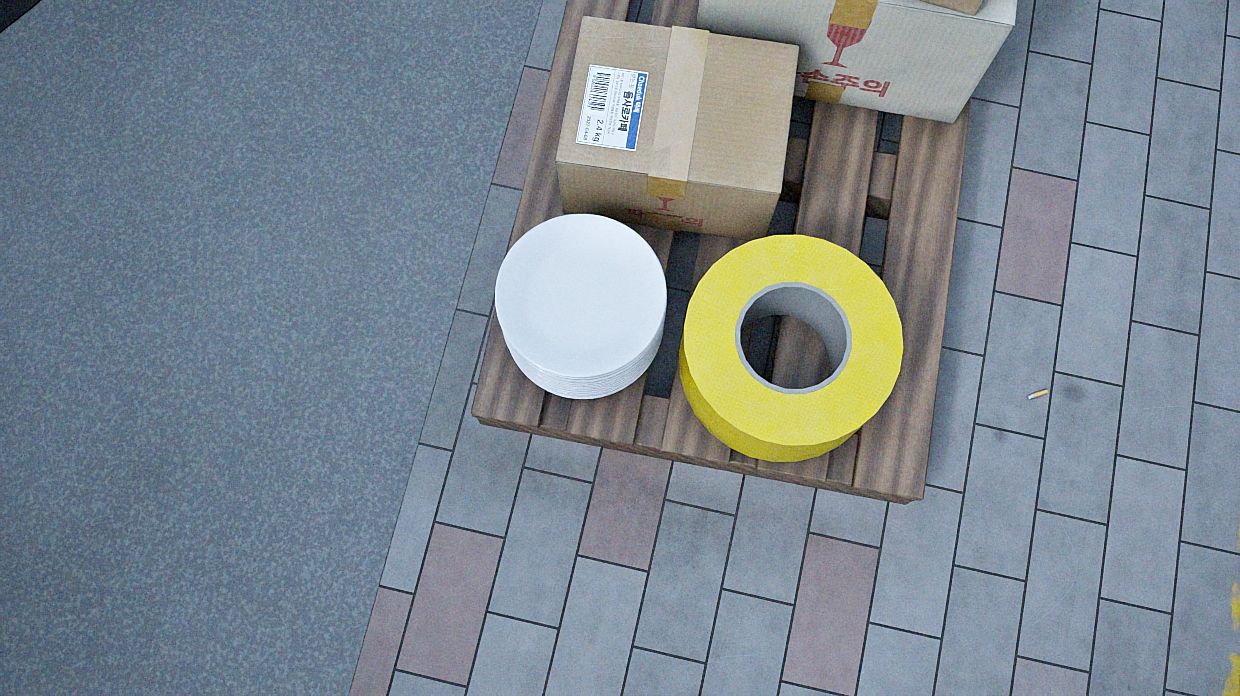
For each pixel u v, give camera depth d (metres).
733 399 1.358
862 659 1.481
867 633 1.490
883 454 1.460
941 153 1.573
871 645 1.486
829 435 1.345
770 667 1.479
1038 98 1.698
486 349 1.500
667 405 1.497
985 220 1.646
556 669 1.479
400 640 1.490
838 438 1.351
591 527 1.529
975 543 1.521
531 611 1.499
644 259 1.388
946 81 1.481
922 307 1.513
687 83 1.415
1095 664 1.478
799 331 1.505
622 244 1.397
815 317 1.467
